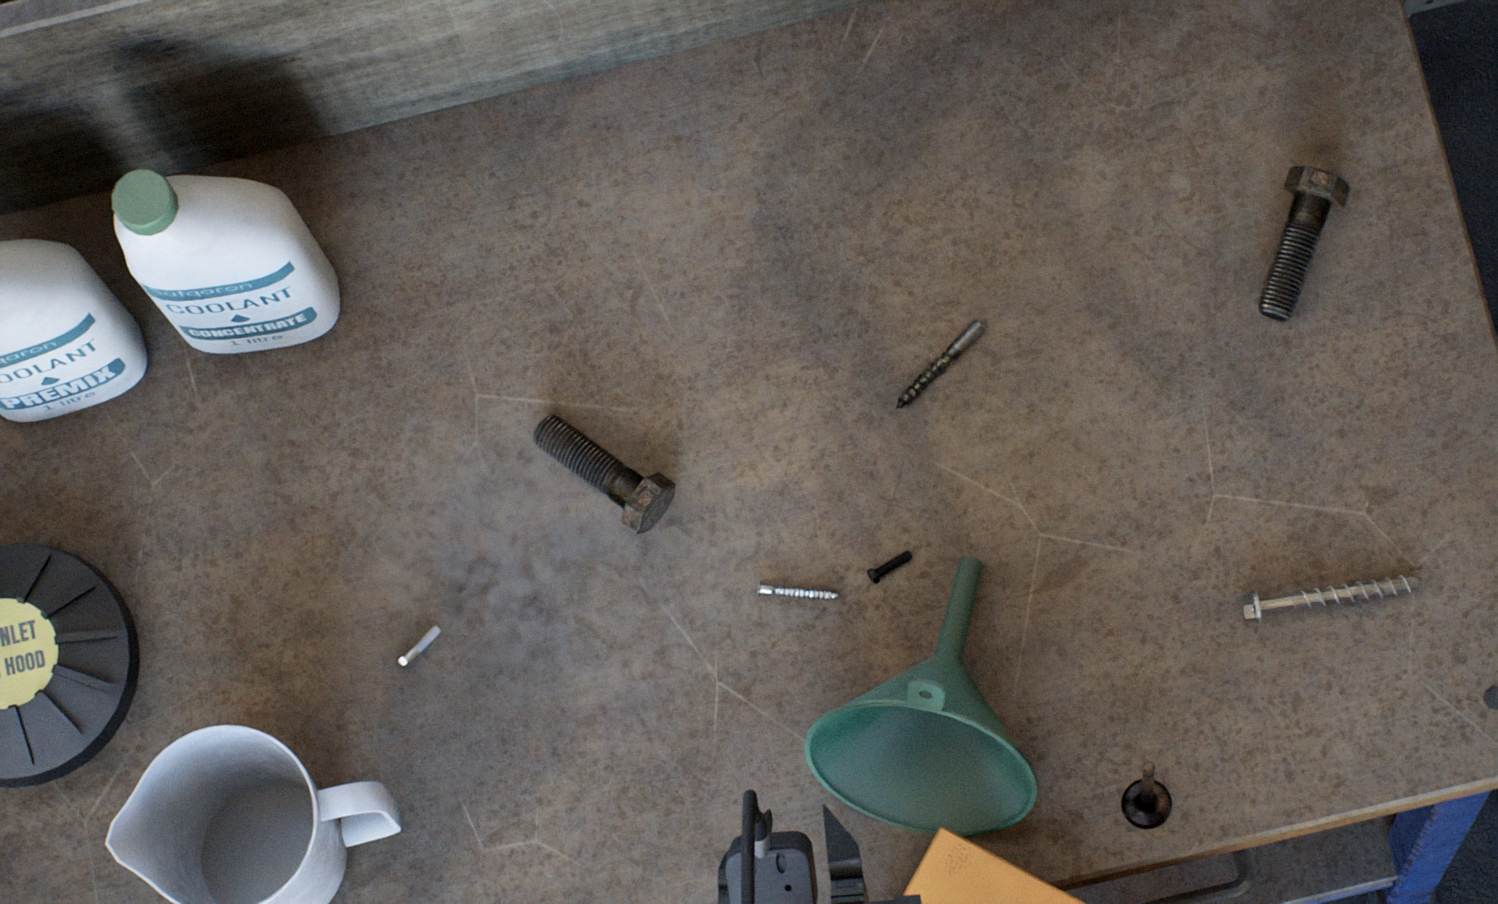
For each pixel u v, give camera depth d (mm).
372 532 2633
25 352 2526
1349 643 2566
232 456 2652
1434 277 2615
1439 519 2579
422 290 2668
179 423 2660
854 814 2566
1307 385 2606
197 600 2632
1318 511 2586
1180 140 2650
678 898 2562
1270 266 2612
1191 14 2669
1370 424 2597
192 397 2663
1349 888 3188
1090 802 2556
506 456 2637
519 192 2678
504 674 2604
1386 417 2597
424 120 2695
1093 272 2634
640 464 2629
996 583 2592
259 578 2632
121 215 2436
